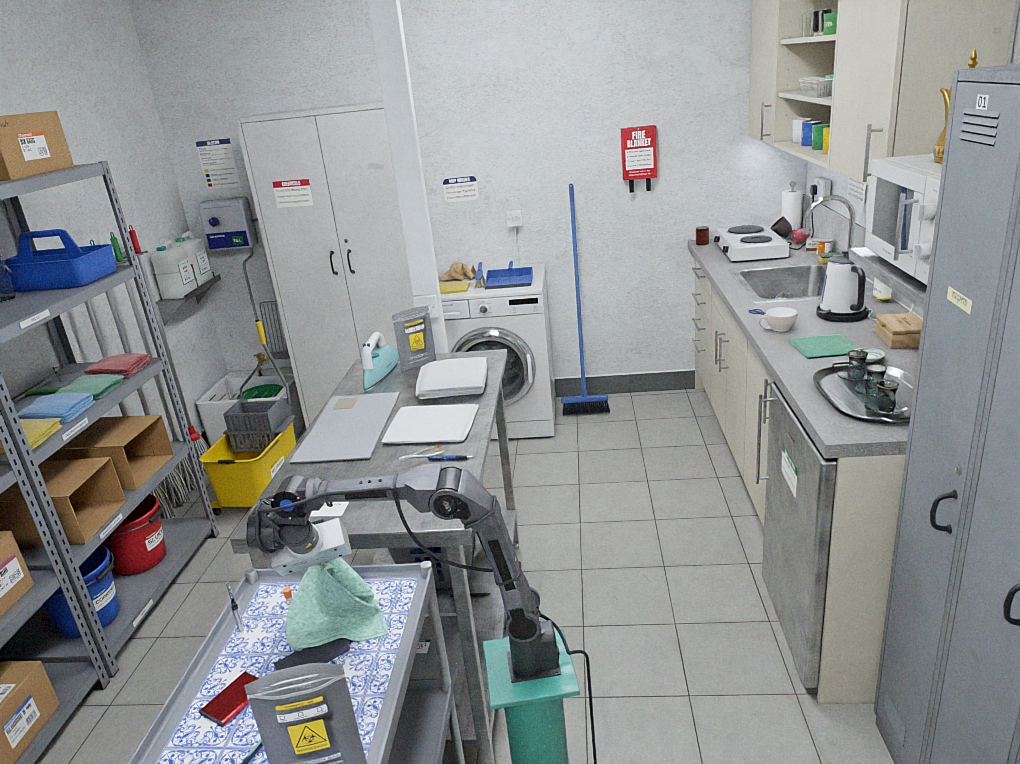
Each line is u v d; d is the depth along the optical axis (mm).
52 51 3261
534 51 3802
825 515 2038
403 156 2657
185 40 3906
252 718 1352
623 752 2192
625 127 3915
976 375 1485
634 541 3134
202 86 3992
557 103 3893
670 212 4073
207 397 4301
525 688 1350
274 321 4480
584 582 2922
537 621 1310
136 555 3068
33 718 2340
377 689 1386
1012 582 1402
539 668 1373
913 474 1805
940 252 1601
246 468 3476
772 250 3567
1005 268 1360
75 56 3411
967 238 1486
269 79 3952
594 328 4373
